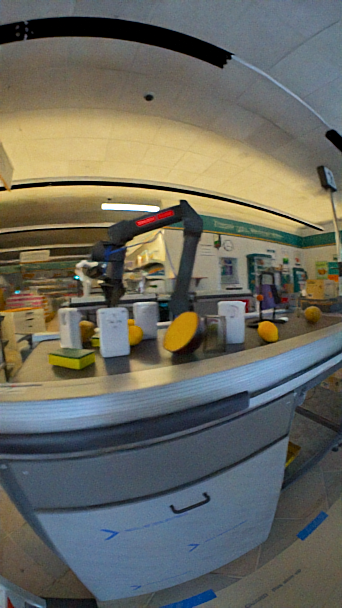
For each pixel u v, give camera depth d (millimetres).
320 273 6105
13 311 3394
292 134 1915
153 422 309
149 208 4548
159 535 336
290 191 3739
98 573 256
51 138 2032
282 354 442
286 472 711
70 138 2133
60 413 275
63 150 2371
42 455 263
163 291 4792
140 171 3321
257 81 1173
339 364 637
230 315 648
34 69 865
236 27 564
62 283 11182
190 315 564
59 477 292
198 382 360
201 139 2388
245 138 2248
